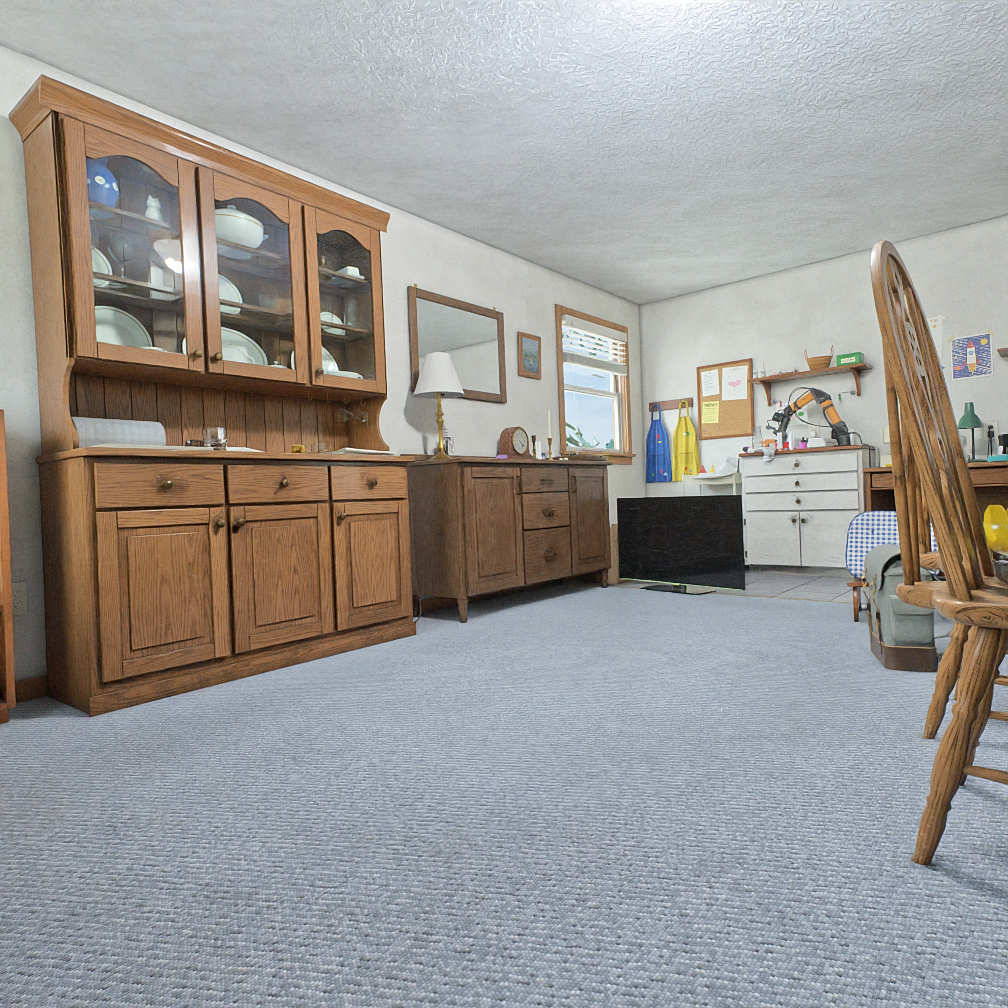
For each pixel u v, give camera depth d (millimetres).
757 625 3181
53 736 2019
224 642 2512
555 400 4964
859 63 2711
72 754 1861
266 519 2657
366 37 2430
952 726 1165
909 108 3054
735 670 2417
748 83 2797
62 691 2362
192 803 1515
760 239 4535
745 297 5395
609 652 2750
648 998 886
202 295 2620
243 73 2609
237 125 2954
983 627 1151
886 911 1050
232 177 2731
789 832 1287
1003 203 4164
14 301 2434
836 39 2560
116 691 2246
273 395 3159
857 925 1019
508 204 3822
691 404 5685
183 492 2411
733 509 3988
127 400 2674
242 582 2572
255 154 3165
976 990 891
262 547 2641
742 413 5421
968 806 1375
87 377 2571
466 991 910
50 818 1482
